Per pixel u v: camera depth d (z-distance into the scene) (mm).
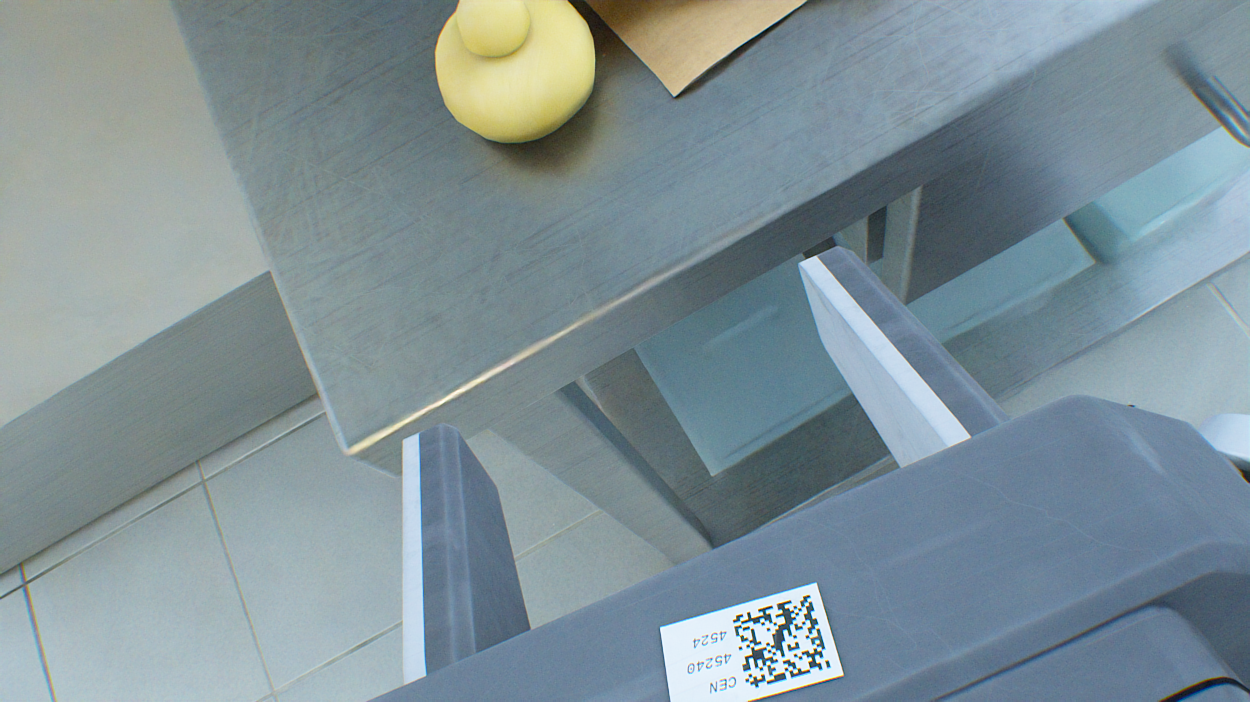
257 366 1170
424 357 300
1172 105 384
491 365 295
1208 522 91
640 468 588
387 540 1219
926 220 364
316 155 335
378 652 1174
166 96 782
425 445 161
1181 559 88
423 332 303
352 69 345
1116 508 93
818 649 93
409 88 337
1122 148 399
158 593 1261
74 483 1197
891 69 300
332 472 1267
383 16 350
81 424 1100
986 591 92
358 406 299
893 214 376
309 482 1269
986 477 101
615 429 569
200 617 1237
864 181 301
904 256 393
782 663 93
